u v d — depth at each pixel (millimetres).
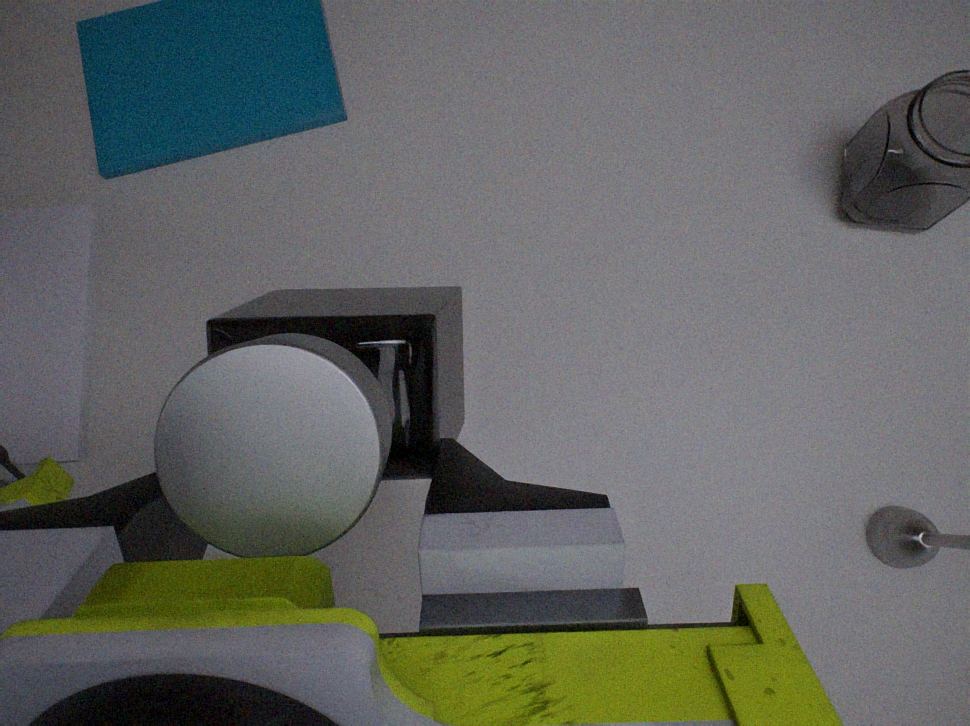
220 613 99
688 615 495
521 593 129
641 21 591
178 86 594
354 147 585
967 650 479
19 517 145
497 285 553
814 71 572
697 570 500
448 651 118
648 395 528
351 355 140
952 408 512
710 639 118
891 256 537
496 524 132
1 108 614
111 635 96
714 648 115
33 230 577
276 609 99
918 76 565
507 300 550
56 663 92
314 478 125
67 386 548
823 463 510
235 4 607
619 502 513
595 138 572
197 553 173
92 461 545
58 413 544
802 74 572
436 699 109
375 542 519
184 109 590
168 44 603
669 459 517
